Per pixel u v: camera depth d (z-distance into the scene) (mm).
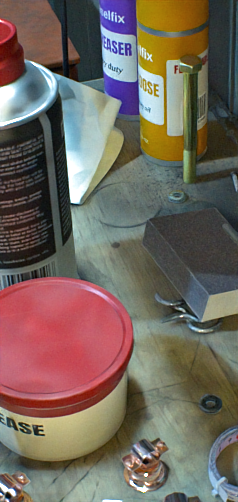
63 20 1042
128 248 815
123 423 669
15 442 640
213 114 971
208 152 919
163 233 760
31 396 593
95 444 646
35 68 645
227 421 667
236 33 920
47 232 683
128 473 633
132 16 887
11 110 618
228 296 720
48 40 1169
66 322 645
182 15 798
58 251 703
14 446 645
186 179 877
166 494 621
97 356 620
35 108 629
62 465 643
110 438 657
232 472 632
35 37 1177
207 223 782
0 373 612
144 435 660
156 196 869
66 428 620
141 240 822
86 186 873
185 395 687
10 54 614
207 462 640
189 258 740
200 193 870
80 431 627
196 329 731
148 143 897
